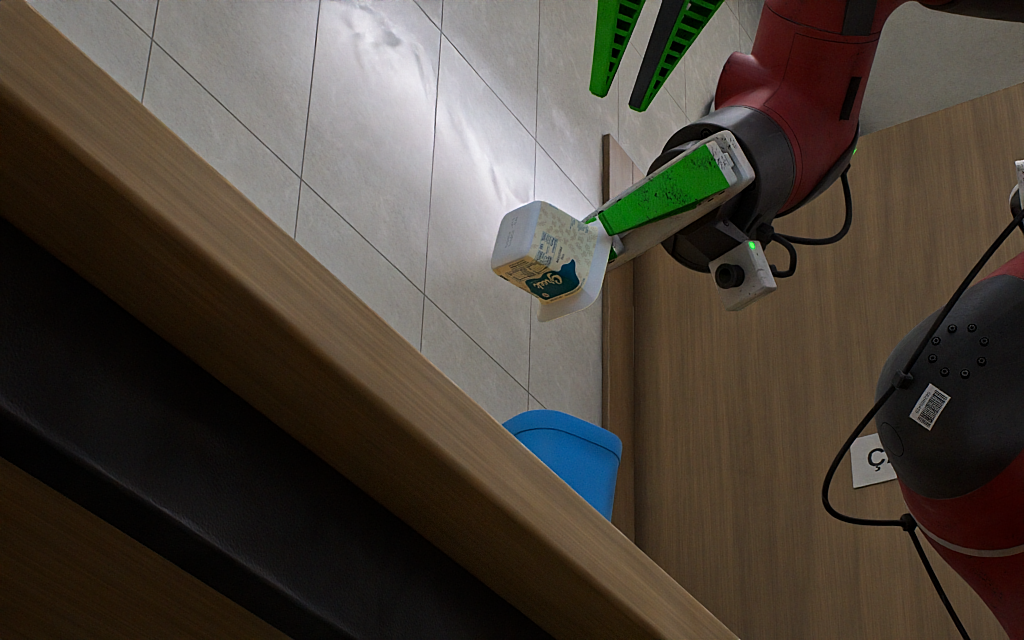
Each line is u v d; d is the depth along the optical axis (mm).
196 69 1921
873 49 1343
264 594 652
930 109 4113
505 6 2646
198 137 1894
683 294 2736
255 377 649
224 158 1926
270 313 616
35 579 789
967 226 2529
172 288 605
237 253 606
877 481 2415
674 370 2678
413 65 2351
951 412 1332
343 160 2138
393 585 717
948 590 2294
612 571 796
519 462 745
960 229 2533
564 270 1123
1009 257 2472
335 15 2206
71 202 567
